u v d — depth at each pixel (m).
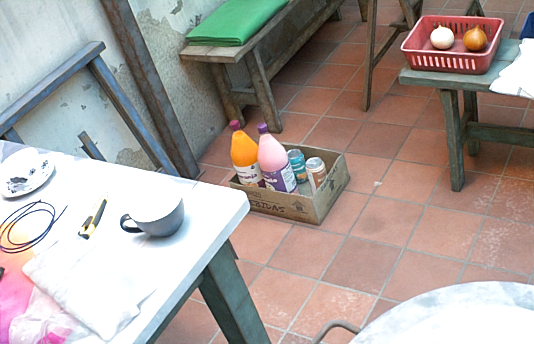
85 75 1.985
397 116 2.400
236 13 2.333
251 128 2.605
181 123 2.424
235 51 2.194
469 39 1.751
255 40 2.258
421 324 0.805
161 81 2.179
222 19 2.326
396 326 0.824
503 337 0.748
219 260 1.109
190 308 1.905
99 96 2.051
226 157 2.489
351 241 1.948
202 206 1.054
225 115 2.651
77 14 1.912
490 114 2.256
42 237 1.100
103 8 1.997
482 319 0.781
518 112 2.220
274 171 2.010
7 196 1.221
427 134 2.263
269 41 2.836
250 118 2.668
